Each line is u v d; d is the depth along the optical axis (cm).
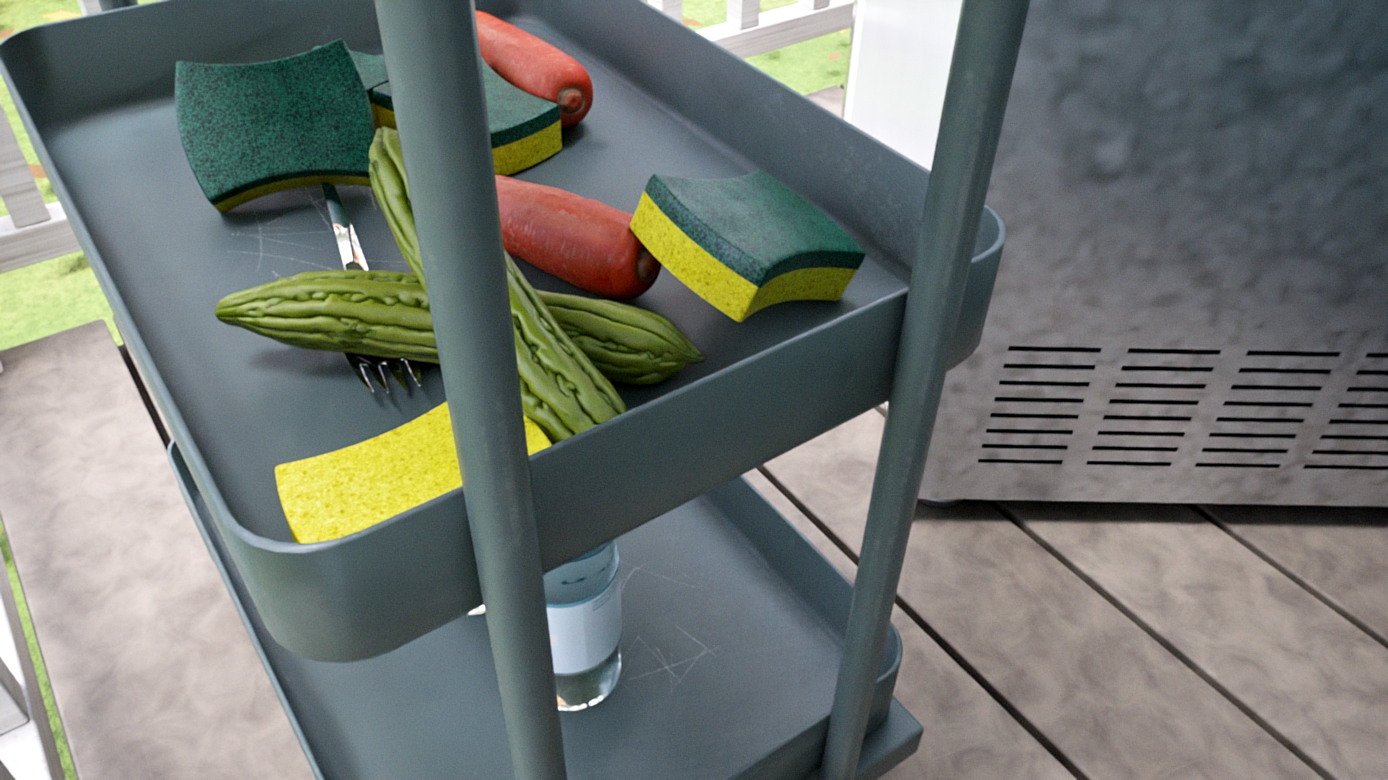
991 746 77.2
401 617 33.9
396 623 34.0
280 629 33.6
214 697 79.0
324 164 52.8
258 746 76.1
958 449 87.4
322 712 65.5
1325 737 78.2
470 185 23.9
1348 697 80.8
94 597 85.7
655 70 62.9
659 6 130.9
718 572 74.2
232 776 74.4
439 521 32.5
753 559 75.1
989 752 76.8
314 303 42.5
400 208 41.3
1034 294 77.1
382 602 33.0
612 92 65.0
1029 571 89.4
